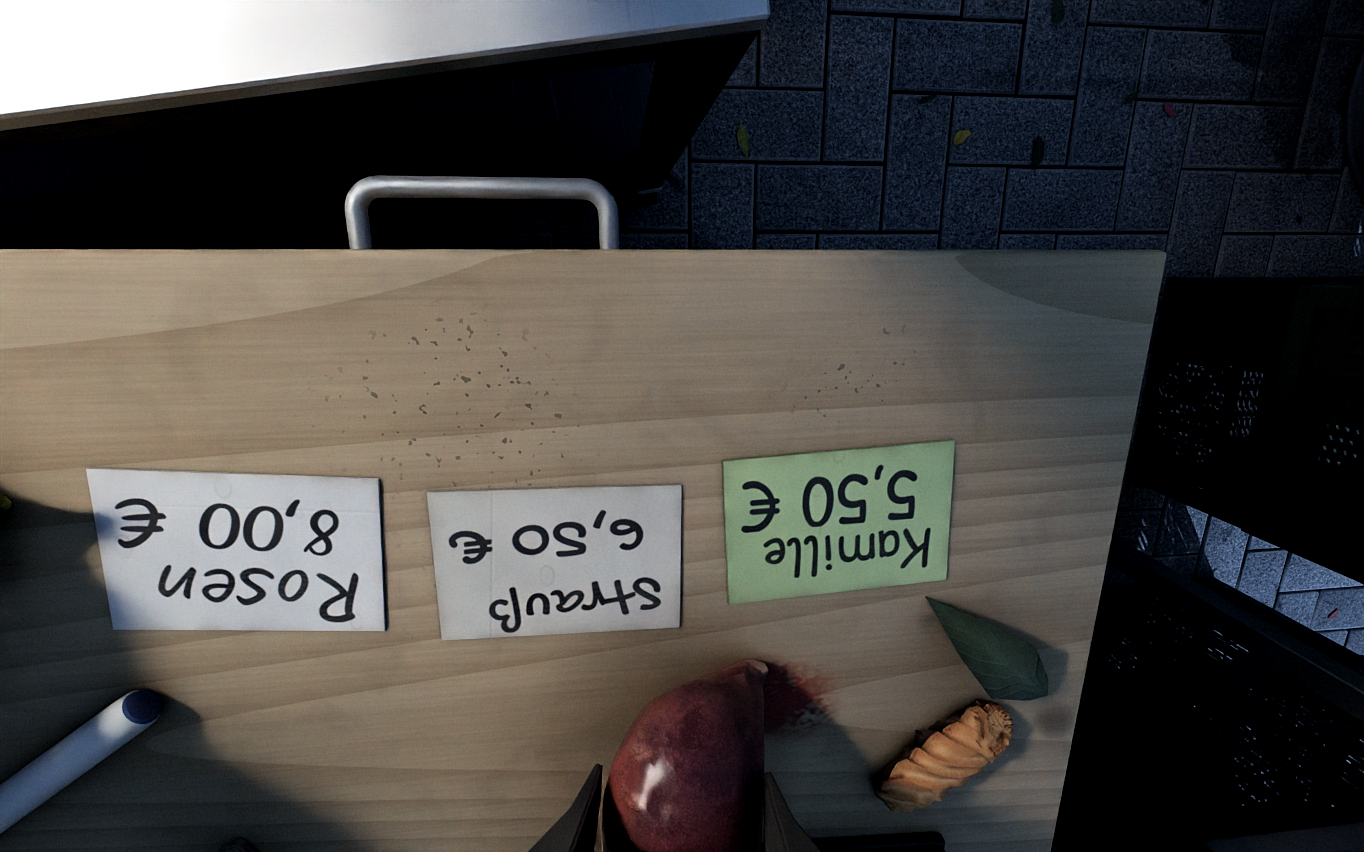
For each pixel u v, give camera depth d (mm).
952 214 1051
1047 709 319
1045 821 340
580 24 252
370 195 288
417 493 250
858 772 315
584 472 256
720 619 282
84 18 232
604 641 278
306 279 224
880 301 252
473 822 295
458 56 250
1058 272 258
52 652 249
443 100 634
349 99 285
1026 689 293
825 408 261
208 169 625
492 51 251
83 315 219
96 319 219
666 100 387
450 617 264
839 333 254
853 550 279
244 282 222
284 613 255
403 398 239
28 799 246
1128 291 264
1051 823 341
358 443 242
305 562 250
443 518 252
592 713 287
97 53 235
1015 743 323
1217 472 1048
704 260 239
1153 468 1174
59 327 219
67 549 239
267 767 274
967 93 1007
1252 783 801
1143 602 1244
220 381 230
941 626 298
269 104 275
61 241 714
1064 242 1088
